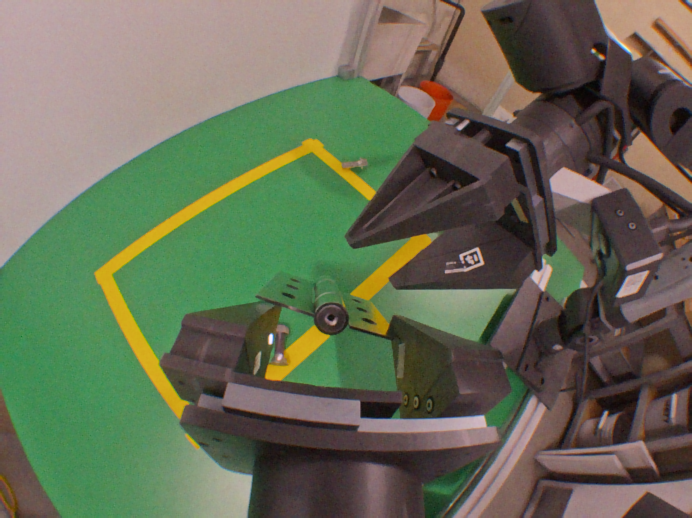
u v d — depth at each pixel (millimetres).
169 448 277
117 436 258
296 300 170
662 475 443
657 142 101
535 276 502
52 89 217
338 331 159
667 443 434
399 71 1369
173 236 423
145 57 332
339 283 451
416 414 121
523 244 163
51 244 345
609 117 108
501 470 315
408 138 674
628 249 80
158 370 324
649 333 796
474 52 2132
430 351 121
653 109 88
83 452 221
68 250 354
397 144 651
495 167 110
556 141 127
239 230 456
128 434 266
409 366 143
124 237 398
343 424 72
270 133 581
